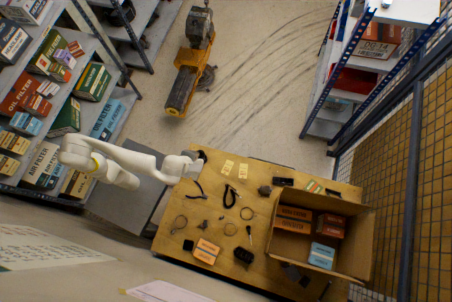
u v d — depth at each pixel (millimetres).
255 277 1273
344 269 1154
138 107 2716
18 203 1775
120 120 2539
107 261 933
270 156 2421
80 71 1846
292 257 1288
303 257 1284
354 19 1534
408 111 1302
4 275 523
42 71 1788
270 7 3065
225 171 1472
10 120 1728
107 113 2409
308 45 2832
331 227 1205
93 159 977
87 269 753
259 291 1378
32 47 1464
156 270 1054
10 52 1385
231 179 1454
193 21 2367
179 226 1385
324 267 1225
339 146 2210
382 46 1339
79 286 598
